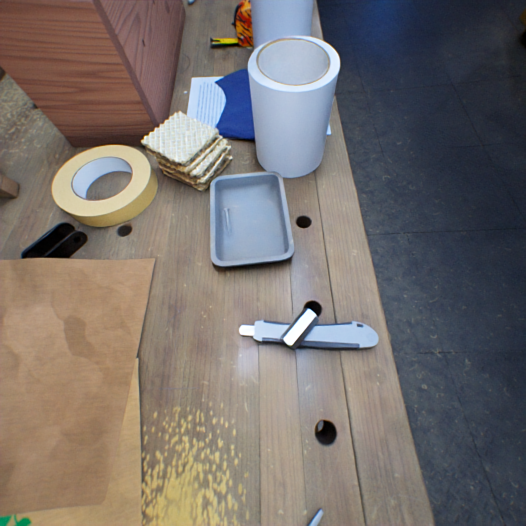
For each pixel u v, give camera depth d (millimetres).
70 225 334
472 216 1385
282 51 310
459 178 1499
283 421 246
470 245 1312
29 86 338
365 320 285
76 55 309
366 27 2210
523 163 1526
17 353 279
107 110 363
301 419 246
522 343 1107
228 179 351
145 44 376
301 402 252
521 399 1021
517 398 1022
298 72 331
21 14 281
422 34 2128
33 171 394
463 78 1877
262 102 291
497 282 1224
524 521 882
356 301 294
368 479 226
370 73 1952
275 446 238
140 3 373
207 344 279
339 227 338
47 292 304
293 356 271
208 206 358
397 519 216
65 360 273
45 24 287
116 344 278
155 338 283
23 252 307
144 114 368
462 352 1096
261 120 314
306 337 265
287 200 359
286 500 222
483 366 1071
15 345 282
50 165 399
